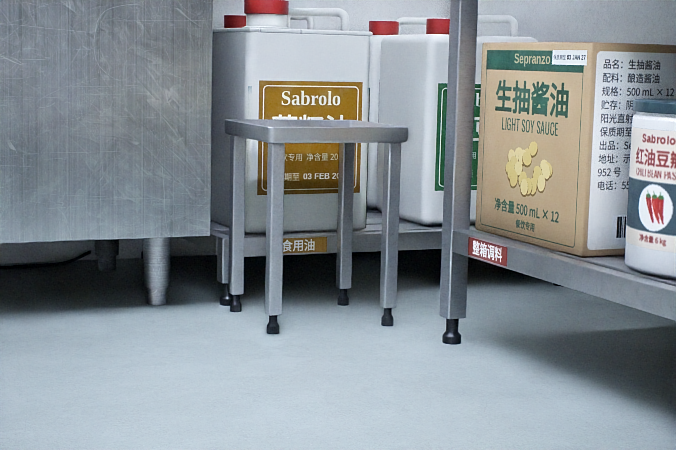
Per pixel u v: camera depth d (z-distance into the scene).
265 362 1.804
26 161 1.967
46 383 1.661
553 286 2.476
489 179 1.868
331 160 2.274
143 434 1.449
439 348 1.919
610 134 1.653
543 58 1.727
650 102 1.516
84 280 2.414
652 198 1.517
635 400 1.649
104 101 2.004
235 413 1.543
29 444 1.402
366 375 1.744
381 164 2.549
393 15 2.877
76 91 1.984
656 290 1.470
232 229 2.130
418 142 2.385
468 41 1.887
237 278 2.143
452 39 1.897
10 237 1.973
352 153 2.198
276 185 1.956
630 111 1.661
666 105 1.494
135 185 2.042
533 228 1.763
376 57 2.578
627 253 1.580
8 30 1.931
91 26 1.980
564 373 1.783
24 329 1.978
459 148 1.904
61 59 1.968
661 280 1.511
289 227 2.256
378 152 2.562
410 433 1.479
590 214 1.657
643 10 2.286
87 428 1.467
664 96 1.680
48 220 1.993
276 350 1.879
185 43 2.044
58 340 1.909
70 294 2.272
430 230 2.352
